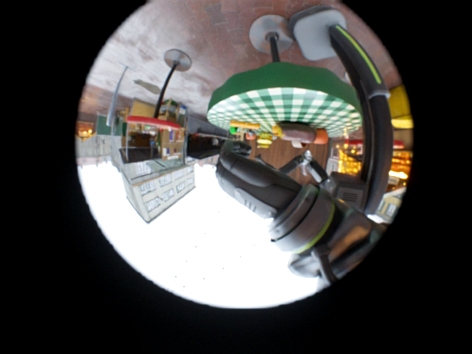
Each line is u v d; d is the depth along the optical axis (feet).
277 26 0.997
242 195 0.199
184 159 8.725
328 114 0.390
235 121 0.988
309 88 0.248
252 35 1.478
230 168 0.223
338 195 0.519
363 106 0.481
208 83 4.507
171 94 5.271
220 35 1.490
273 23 0.928
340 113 0.316
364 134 0.522
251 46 1.983
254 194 0.184
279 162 5.628
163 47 1.238
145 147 9.592
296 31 0.772
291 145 5.535
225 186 0.248
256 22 0.991
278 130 0.781
